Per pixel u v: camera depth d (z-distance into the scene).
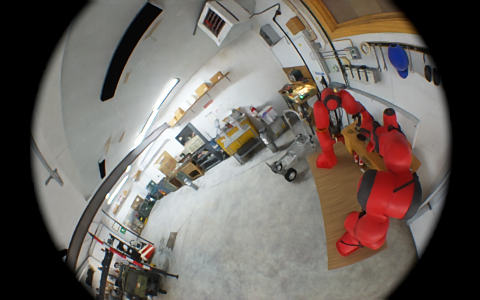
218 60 3.037
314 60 1.183
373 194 0.152
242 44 2.737
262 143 3.497
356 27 0.294
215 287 1.110
